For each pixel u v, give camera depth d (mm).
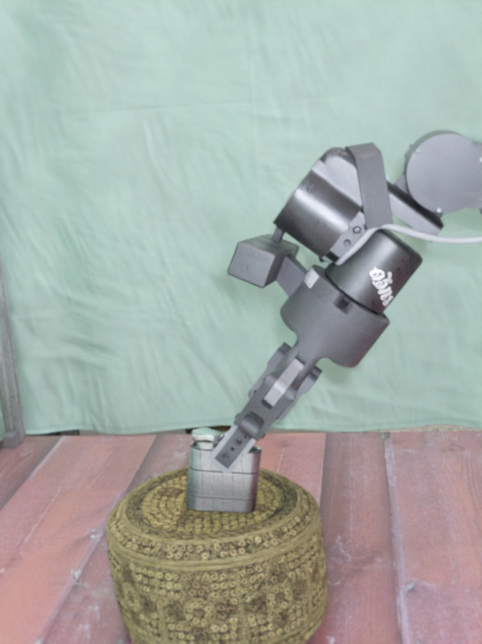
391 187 645
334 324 652
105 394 1244
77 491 1078
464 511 963
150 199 1173
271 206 1147
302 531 728
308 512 754
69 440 1241
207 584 694
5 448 1229
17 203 1191
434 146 619
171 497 786
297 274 678
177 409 1249
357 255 654
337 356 661
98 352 1230
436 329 1171
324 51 1080
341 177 645
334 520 962
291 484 799
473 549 885
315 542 747
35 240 1207
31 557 929
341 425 1202
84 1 1108
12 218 1195
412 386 1189
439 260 1146
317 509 770
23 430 1256
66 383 1263
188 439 1215
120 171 1161
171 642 721
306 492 801
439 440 1154
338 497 1015
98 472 1128
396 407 1195
